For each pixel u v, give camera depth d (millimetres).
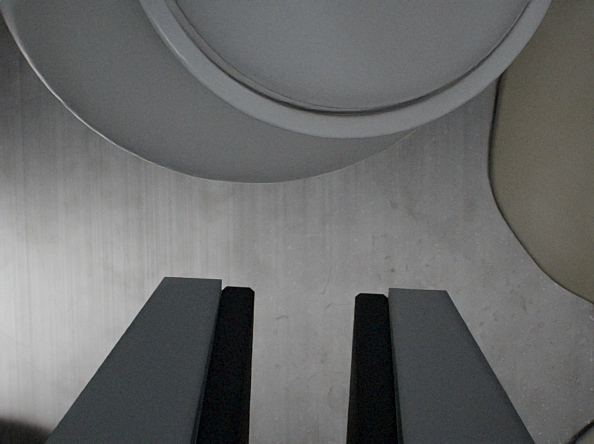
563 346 372
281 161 295
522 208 360
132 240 339
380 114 266
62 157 332
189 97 278
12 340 335
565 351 372
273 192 347
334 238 352
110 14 272
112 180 336
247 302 101
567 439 375
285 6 246
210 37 252
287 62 251
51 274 335
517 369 369
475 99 357
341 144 293
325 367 355
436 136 356
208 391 90
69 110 332
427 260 359
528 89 356
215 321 98
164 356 90
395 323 97
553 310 370
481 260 363
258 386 352
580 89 360
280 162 296
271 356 352
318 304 353
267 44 250
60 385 339
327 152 295
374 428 86
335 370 356
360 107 261
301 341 353
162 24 253
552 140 359
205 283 102
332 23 248
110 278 339
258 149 290
